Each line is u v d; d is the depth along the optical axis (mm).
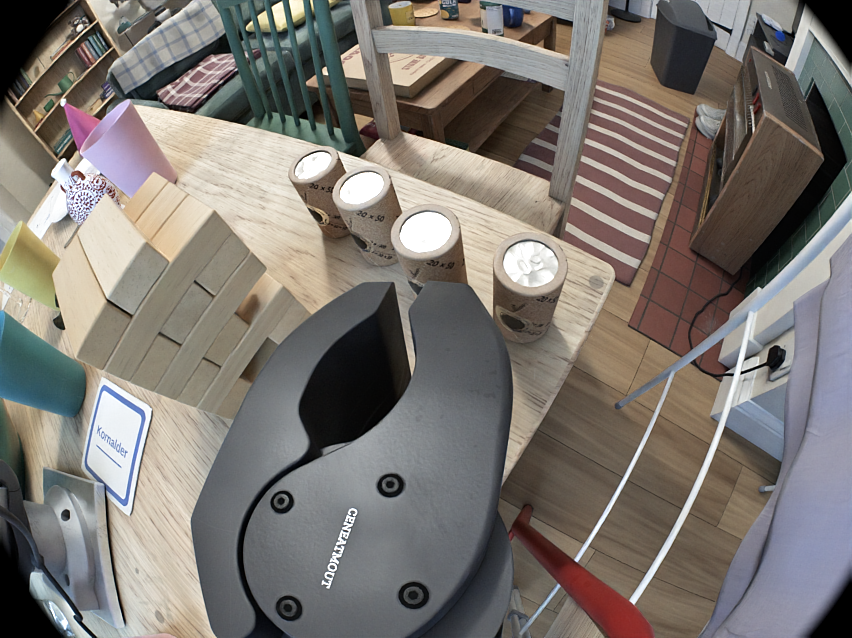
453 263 181
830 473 101
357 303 125
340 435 113
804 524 101
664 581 676
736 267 915
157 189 134
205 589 50
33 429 234
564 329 208
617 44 1578
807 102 620
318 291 239
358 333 114
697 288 967
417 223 179
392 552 59
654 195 1110
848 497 78
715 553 671
